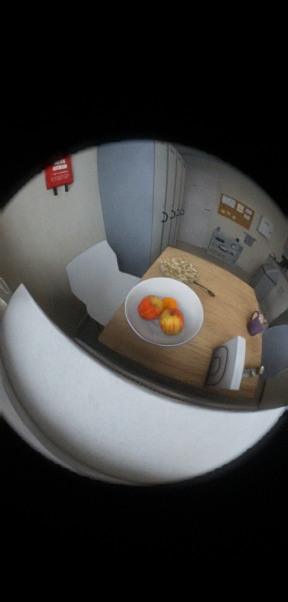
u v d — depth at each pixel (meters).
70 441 0.053
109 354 1.030
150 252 0.835
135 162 0.188
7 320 0.153
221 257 1.936
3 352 0.105
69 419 0.079
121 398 0.107
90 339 1.102
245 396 0.210
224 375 0.208
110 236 0.840
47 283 0.572
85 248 0.744
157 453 0.056
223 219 1.343
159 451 0.058
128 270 1.124
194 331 0.297
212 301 0.439
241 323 0.380
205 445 0.052
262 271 1.047
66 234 0.514
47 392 0.095
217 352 0.304
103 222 0.733
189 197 1.248
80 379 0.115
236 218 1.102
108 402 0.103
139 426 0.086
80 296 0.654
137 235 0.739
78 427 0.074
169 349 0.342
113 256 0.759
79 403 0.097
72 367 0.123
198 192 1.041
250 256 1.550
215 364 0.282
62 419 0.076
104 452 0.053
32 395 0.083
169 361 0.322
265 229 0.686
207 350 0.333
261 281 1.098
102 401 0.103
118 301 0.796
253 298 0.464
